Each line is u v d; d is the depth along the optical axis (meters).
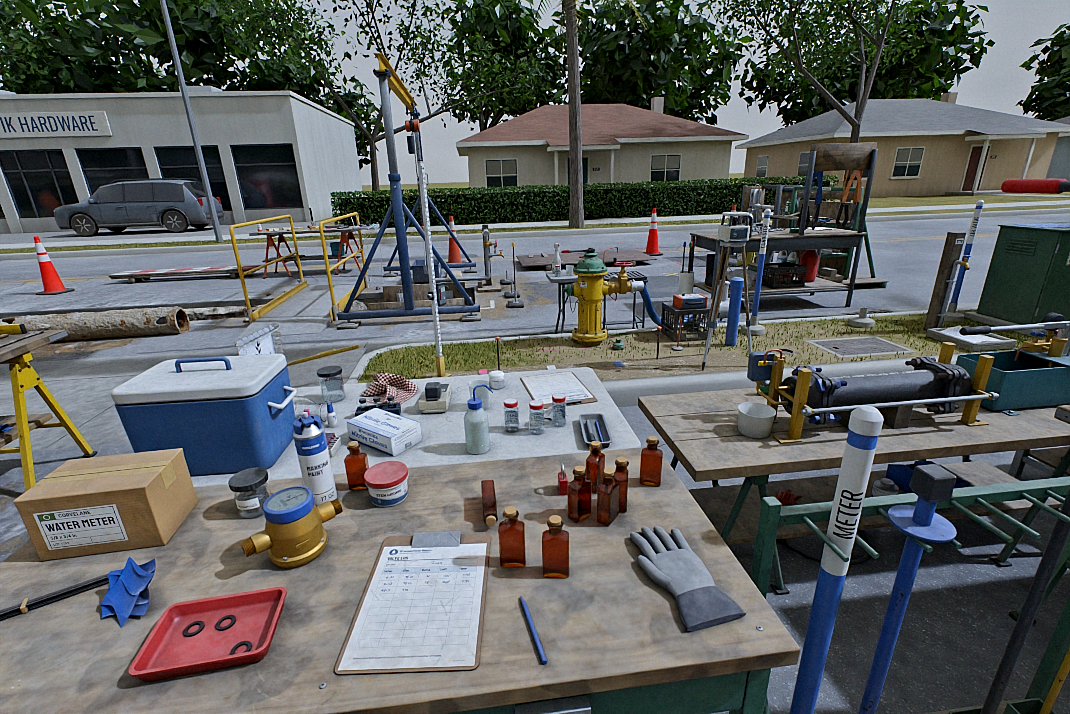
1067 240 4.005
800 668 1.161
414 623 0.854
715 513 2.067
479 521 1.111
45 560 1.031
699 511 1.120
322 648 0.818
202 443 1.394
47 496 0.992
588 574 0.953
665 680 0.778
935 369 1.853
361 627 0.850
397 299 7.480
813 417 1.784
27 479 2.647
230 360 1.536
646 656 0.787
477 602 0.892
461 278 7.321
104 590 0.952
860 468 0.948
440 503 1.177
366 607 0.889
